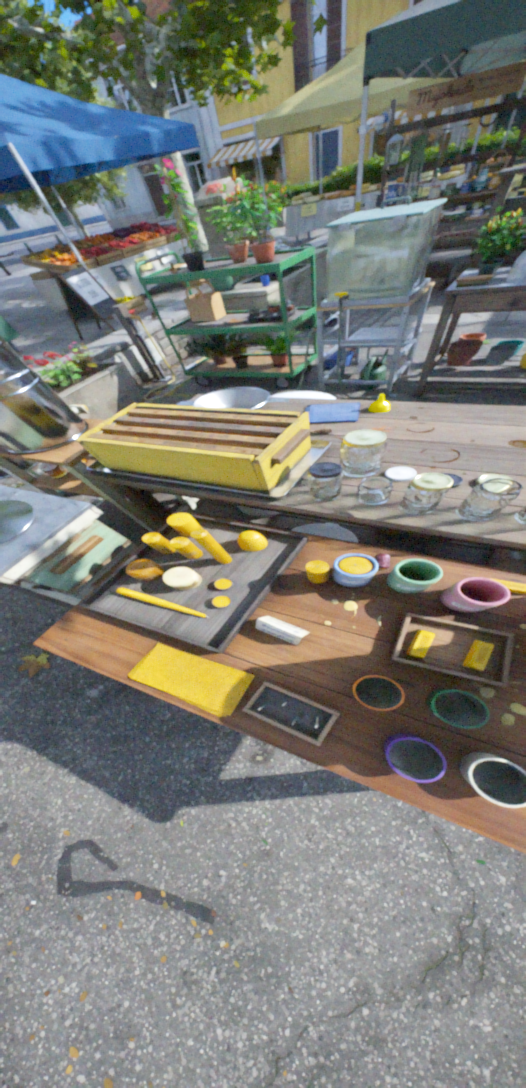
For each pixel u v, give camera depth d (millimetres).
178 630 712
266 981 803
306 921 857
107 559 980
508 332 2978
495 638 606
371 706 540
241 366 2847
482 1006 738
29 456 1141
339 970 798
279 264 1916
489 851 892
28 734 1269
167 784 1097
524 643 598
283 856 943
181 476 933
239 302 3344
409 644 622
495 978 759
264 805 1025
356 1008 760
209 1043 757
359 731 545
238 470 798
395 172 4323
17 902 961
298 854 942
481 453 852
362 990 775
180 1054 753
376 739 535
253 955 833
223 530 893
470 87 3570
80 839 1035
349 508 790
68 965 866
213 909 895
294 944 835
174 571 762
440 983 765
